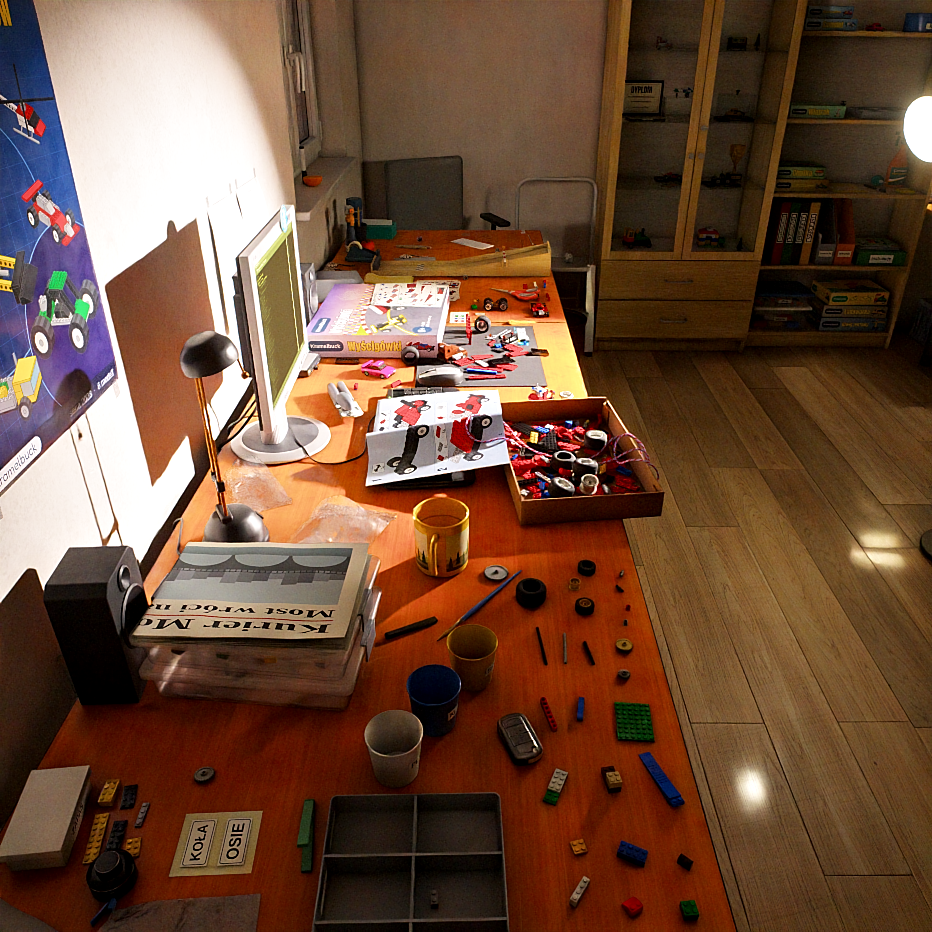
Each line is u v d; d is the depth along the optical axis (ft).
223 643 3.289
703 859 2.867
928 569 8.241
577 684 3.629
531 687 3.615
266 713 3.482
